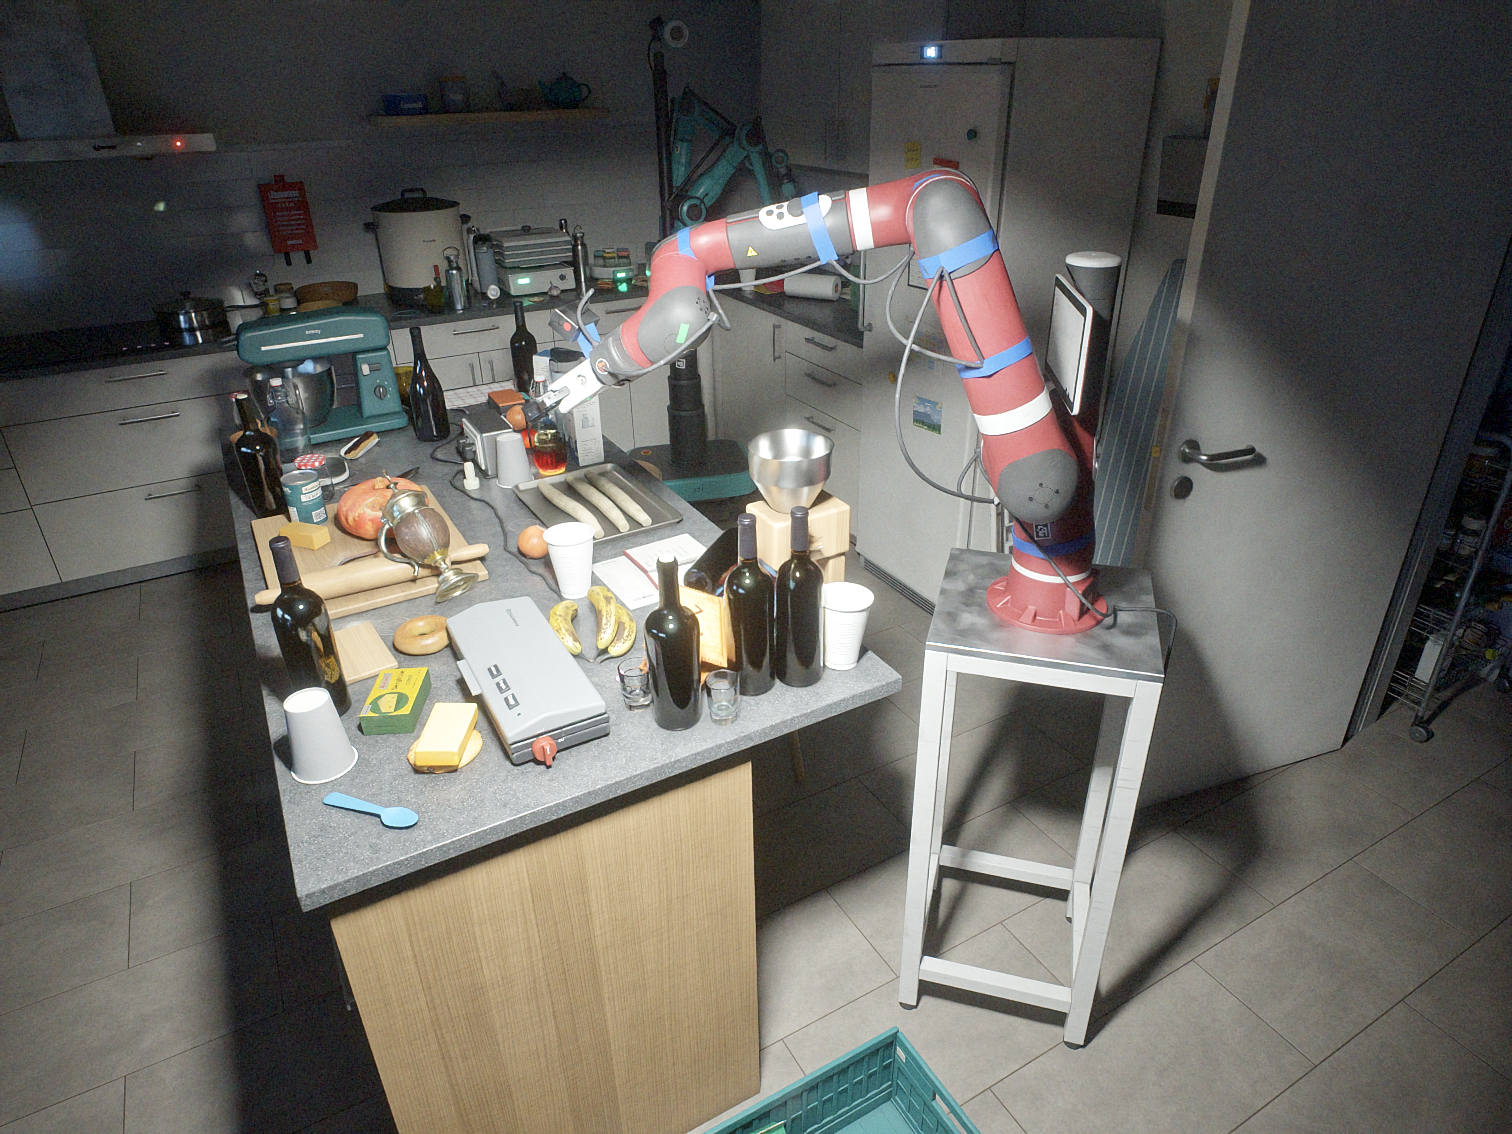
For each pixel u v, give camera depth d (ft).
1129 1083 6.164
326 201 13.248
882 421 11.125
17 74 10.507
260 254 13.104
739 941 5.415
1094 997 6.737
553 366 7.898
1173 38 9.077
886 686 5.069
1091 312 4.427
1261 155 5.856
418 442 8.401
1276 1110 5.987
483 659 4.897
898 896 7.584
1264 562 7.522
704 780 4.764
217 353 11.628
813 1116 5.693
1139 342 9.981
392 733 4.713
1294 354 6.668
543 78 14.028
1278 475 7.145
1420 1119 5.918
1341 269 6.476
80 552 11.741
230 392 11.904
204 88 12.089
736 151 11.719
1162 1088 6.130
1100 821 6.804
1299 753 8.872
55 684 10.376
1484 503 9.059
